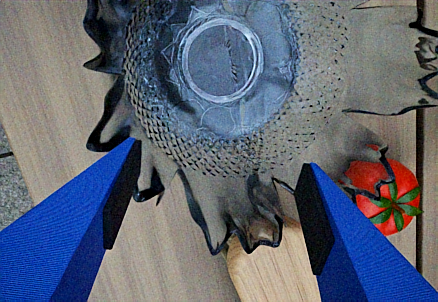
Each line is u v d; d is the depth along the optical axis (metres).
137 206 0.243
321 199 0.095
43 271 0.060
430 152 0.298
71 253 0.064
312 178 0.103
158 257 0.259
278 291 0.229
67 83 0.211
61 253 0.064
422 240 0.328
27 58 0.201
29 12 0.196
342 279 0.076
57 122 0.215
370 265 0.073
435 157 0.301
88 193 0.080
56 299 0.058
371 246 0.078
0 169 1.023
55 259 0.062
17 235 0.066
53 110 0.213
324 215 0.089
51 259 0.062
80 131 0.220
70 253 0.064
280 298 0.231
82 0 0.201
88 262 0.074
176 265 0.264
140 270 0.258
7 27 0.195
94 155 0.226
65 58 0.207
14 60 0.200
